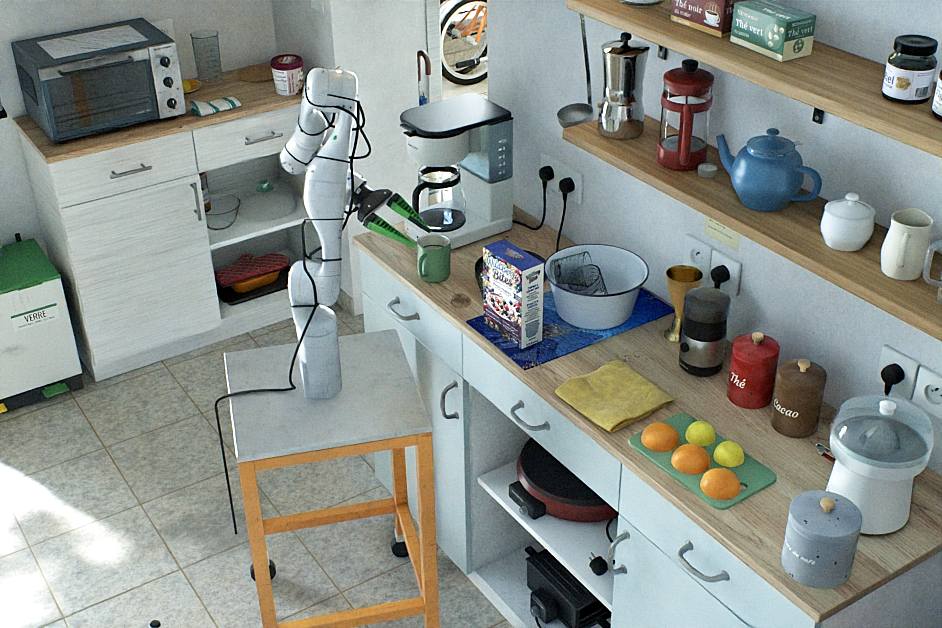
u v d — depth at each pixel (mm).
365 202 2740
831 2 2081
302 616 3135
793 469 2217
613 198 2812
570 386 2425
